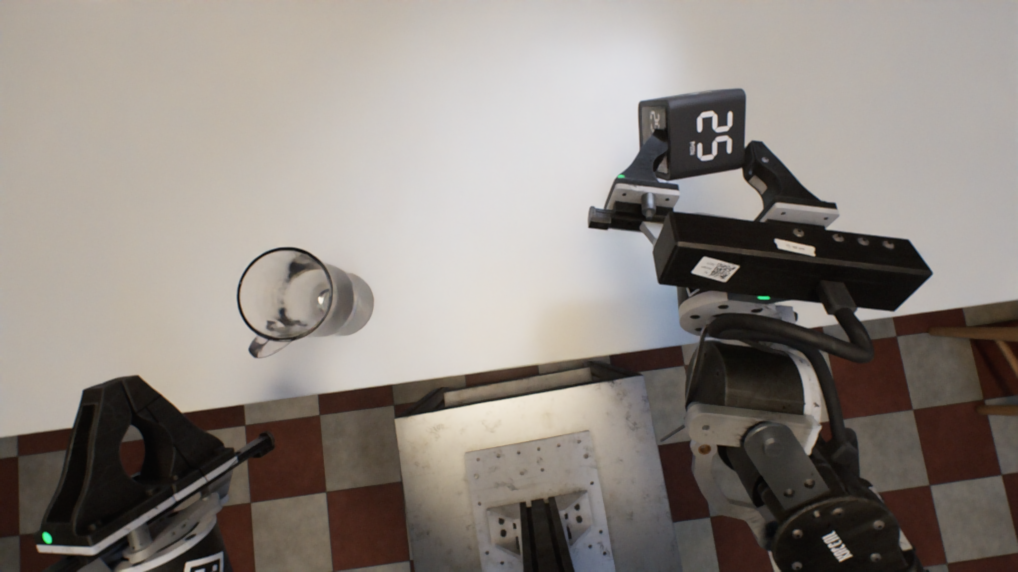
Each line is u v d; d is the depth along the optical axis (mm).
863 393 1319
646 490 830
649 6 583
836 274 232
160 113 561
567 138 563
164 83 566
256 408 1298
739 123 358
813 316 542
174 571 269
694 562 1265
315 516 1268
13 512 1262
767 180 356
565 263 546
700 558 1266
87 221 546
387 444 1291
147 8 576
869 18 584
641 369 1320
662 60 575
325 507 1271
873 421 1310
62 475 257
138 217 547
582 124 565
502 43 575
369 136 561
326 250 545
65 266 540
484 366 532
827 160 563
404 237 548
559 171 558
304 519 1267
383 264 544
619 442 839
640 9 582
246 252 544
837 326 1339
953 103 572
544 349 535
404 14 578
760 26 581
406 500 824
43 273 539
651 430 842
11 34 571
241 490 1274
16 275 538
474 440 837
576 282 544
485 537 809
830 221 325
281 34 574
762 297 257
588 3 582
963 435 1308
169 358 530
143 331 533
